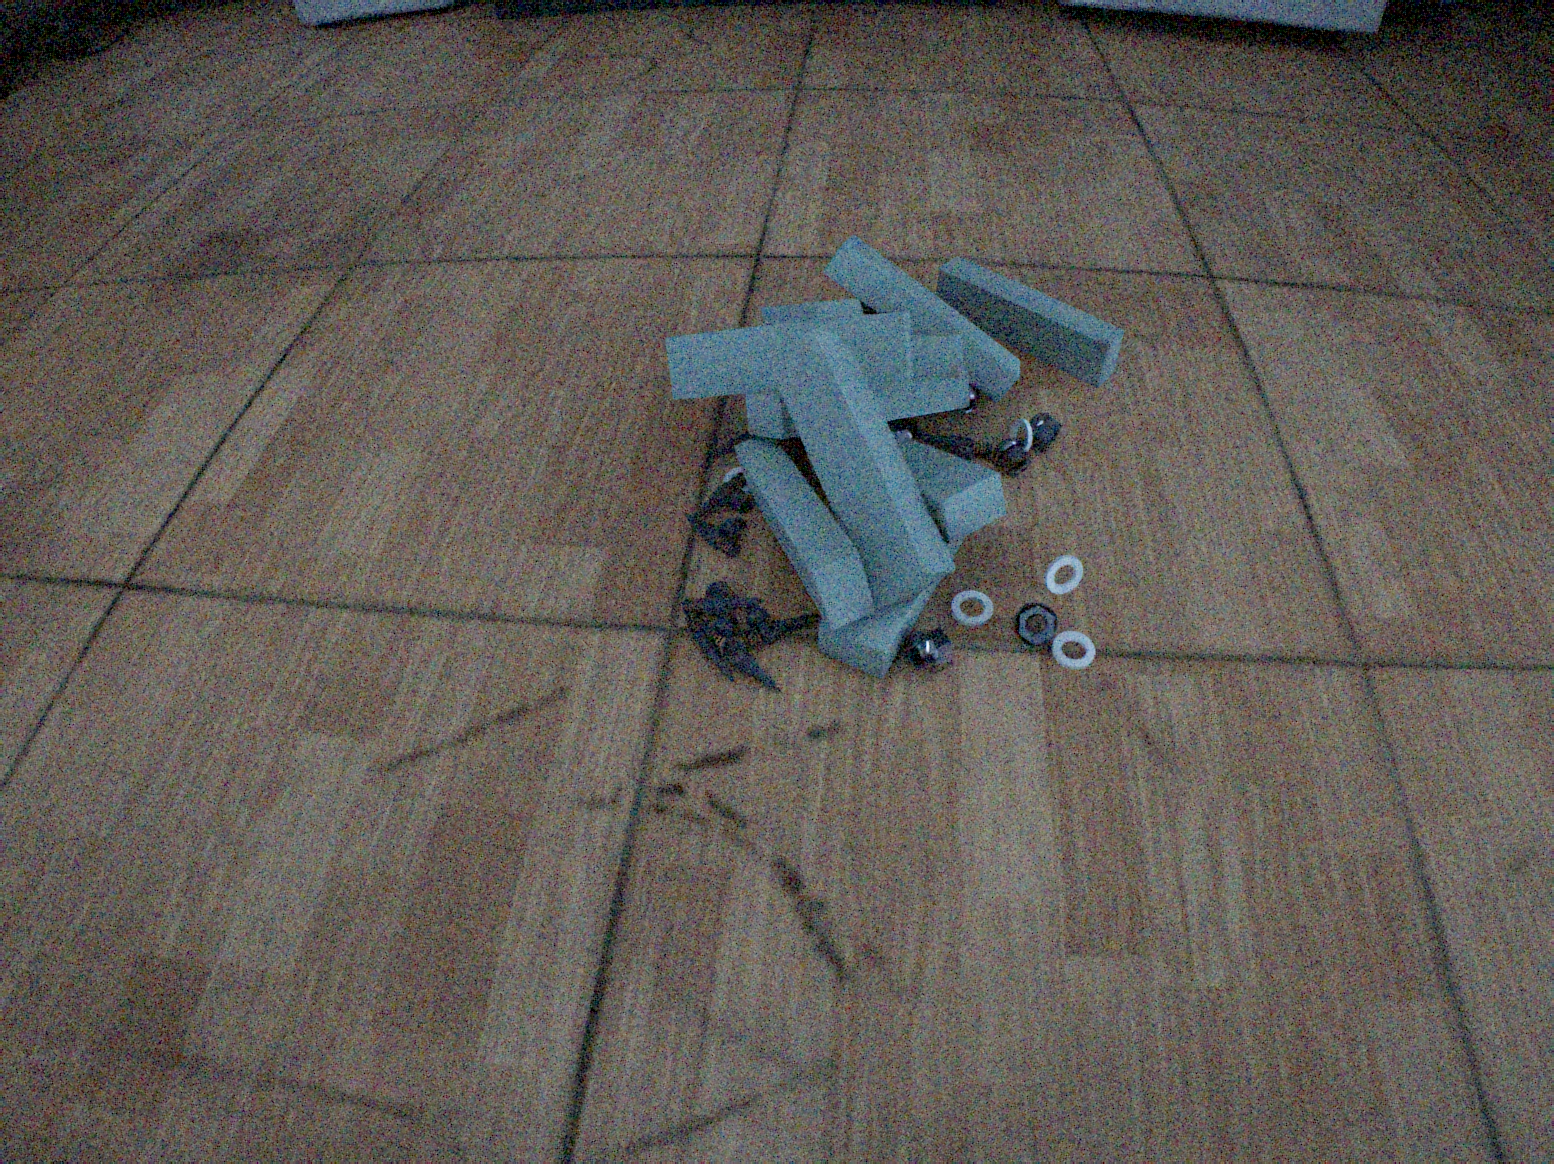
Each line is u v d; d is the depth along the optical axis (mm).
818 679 486
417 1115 345
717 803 441
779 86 1044
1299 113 975
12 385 740
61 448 667
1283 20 1092
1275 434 595
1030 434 575
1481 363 643
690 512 573
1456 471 563
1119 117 957
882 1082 349
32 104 1374
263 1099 348
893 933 393
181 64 1403
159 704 493
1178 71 1061
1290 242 768
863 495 465
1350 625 485
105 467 645
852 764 451
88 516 608
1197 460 581
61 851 429
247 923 403
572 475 602
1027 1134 331
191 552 576
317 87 1202
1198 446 590
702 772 453
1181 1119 328
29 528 604
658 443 618
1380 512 542
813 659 495
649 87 1067
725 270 761
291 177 981
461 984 384
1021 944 385
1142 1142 323
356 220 884
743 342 537
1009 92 1009
